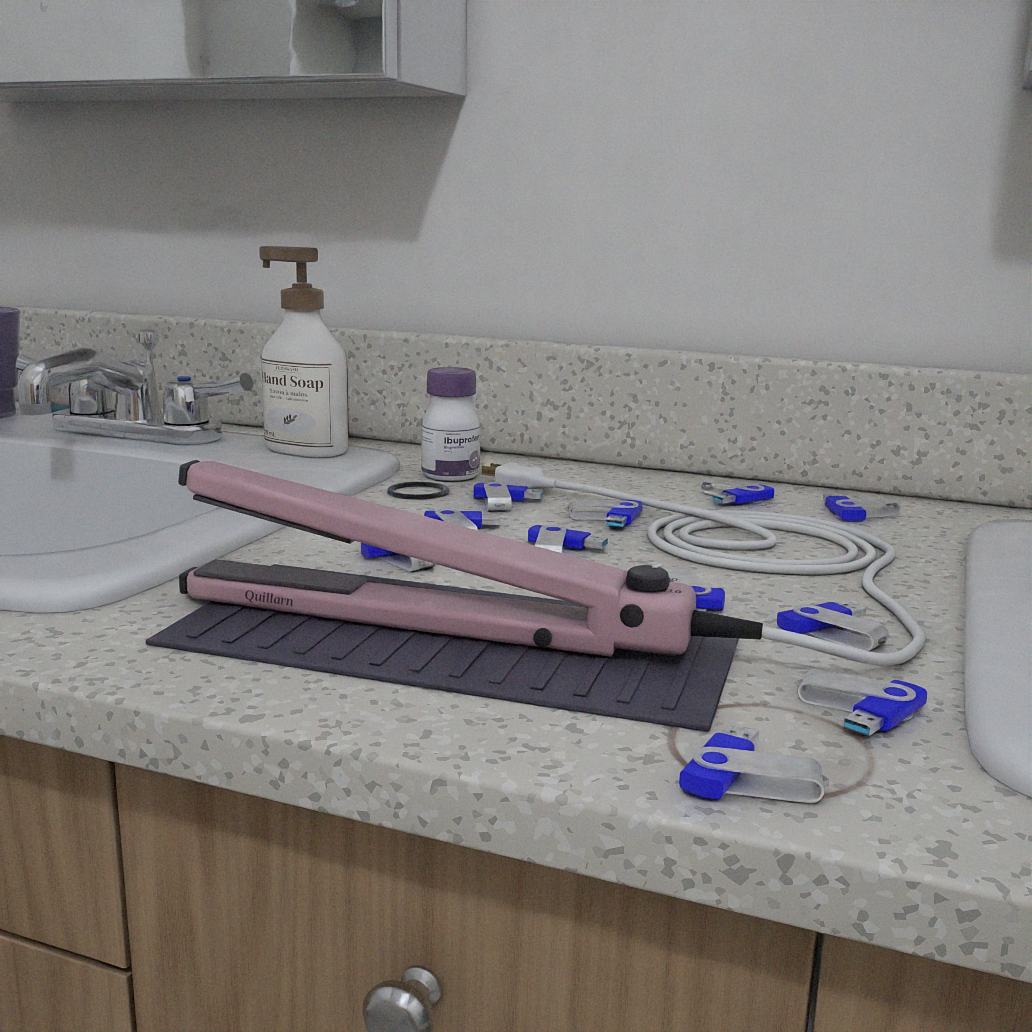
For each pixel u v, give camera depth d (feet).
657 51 2.896
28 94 3.354
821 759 1.502
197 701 1.634
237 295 3.543
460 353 3.228
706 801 1.390
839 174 2.809
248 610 1.968
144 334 3.200
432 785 1.458
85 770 1.837
